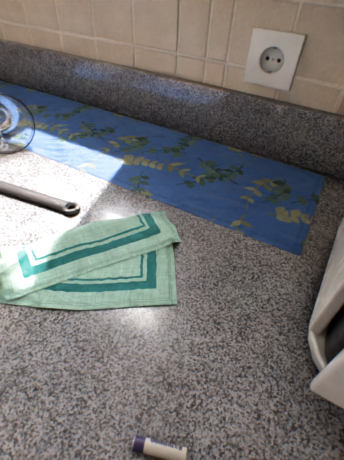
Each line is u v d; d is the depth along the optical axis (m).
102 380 0.267
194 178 0.506
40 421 0.242
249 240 0.405
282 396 0.264
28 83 0.775
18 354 0.280
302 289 0.350
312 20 0.433
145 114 0.654
